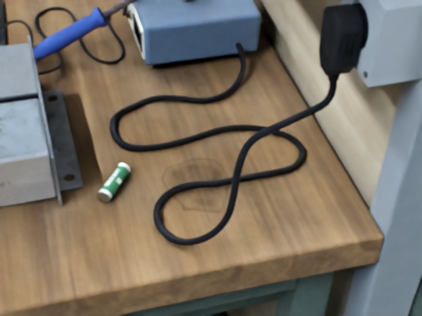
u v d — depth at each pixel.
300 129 0.899
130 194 0.812
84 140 0.873
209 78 0.968
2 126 0.787
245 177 0.827
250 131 0.894
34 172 0.770
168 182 0.827
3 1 1.084
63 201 0.801
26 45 0.893
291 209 0.802
